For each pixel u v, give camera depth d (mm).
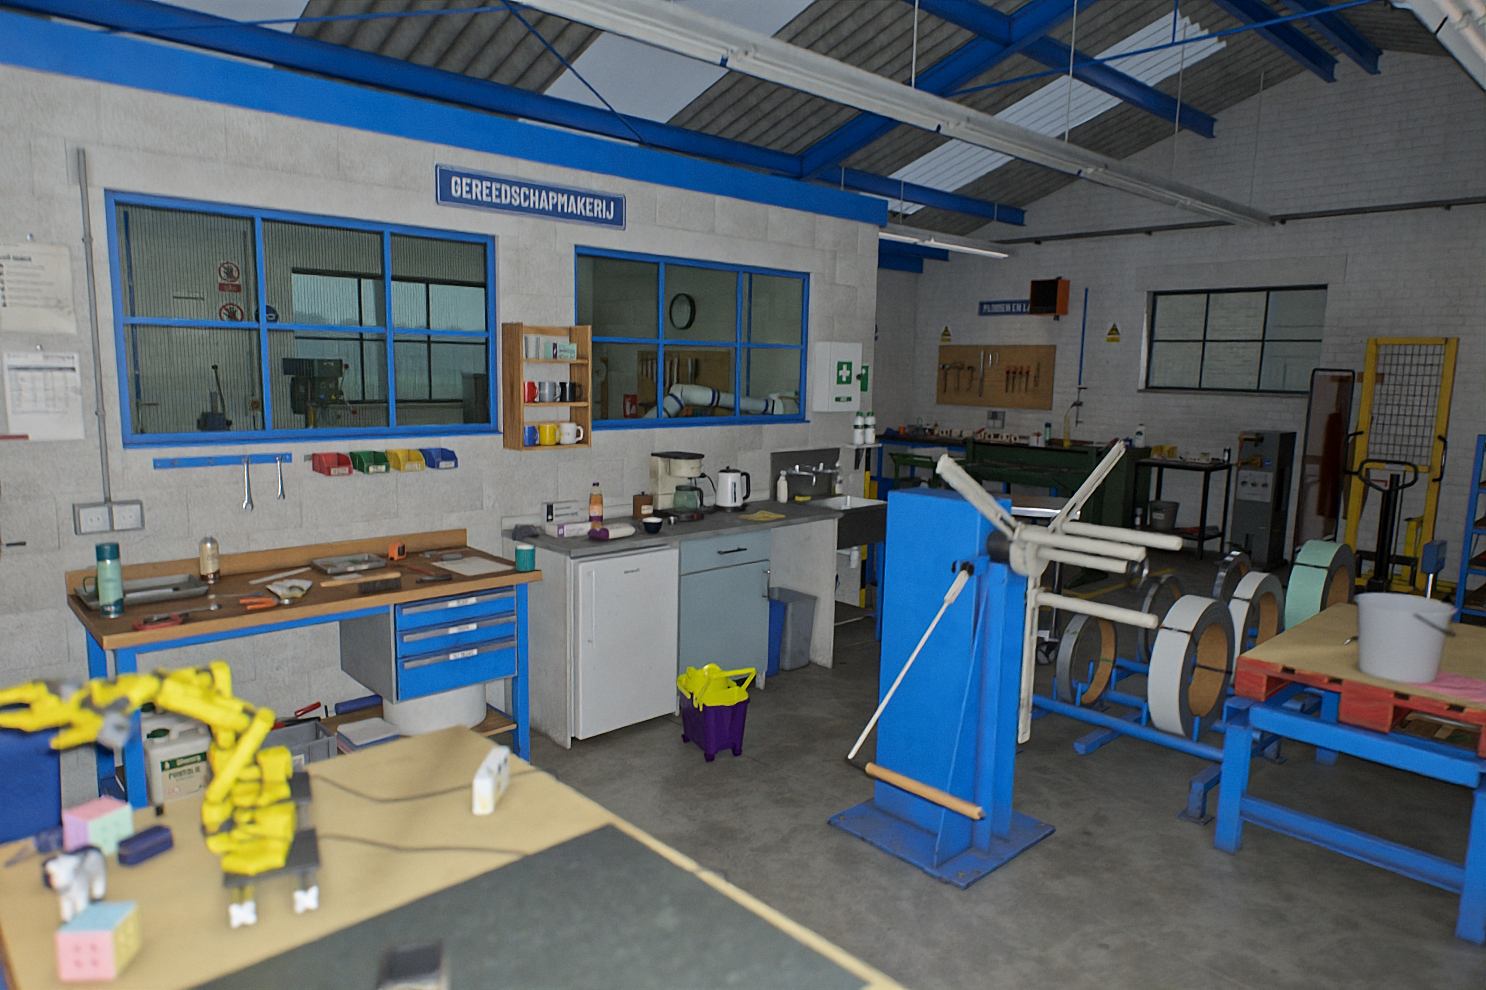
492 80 6027
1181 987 2619
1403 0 6701
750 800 3684
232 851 1495
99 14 4527
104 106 3194
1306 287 8463
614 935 1353
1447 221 7555
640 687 4326
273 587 3361
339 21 5171
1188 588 7479
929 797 2525
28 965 1264
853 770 3978
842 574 6177
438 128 3948
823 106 7127
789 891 3054
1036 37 6280
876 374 11025
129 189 3270
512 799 1772
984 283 10685
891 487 10697
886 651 3494
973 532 3174
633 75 6396
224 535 3610
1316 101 8151
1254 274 8623
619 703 4253
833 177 8137
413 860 1549
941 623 3301
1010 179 9437
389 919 1380
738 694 4124
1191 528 8927
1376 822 3615
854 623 6250
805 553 5376
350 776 1853
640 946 1329
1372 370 6725
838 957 1320
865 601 6626
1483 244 7401
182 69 3301
